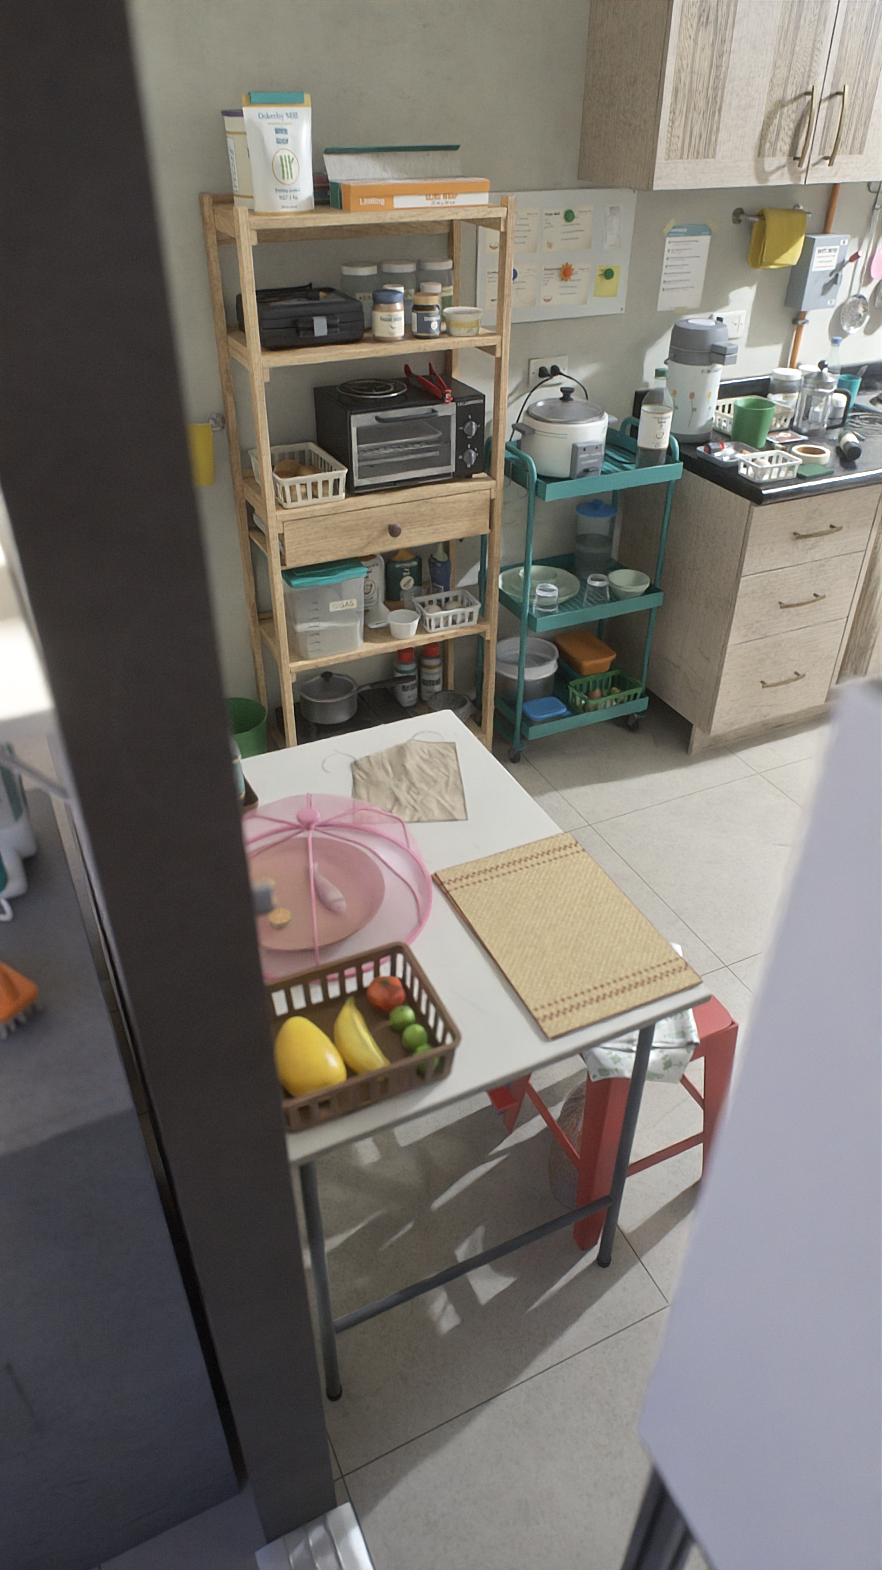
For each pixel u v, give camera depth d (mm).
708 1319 602
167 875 725
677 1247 1806
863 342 3183
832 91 2337
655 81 2179
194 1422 1319
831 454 2783
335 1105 1144
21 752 1926
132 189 493
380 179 2148
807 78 2294
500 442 2471
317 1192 1270
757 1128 503
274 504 2303
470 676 3210
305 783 1711
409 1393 1603
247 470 2527
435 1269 1769
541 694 3071
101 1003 1058
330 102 2186
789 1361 529
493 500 2566
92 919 2209
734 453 2694
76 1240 1020
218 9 2013
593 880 1504
